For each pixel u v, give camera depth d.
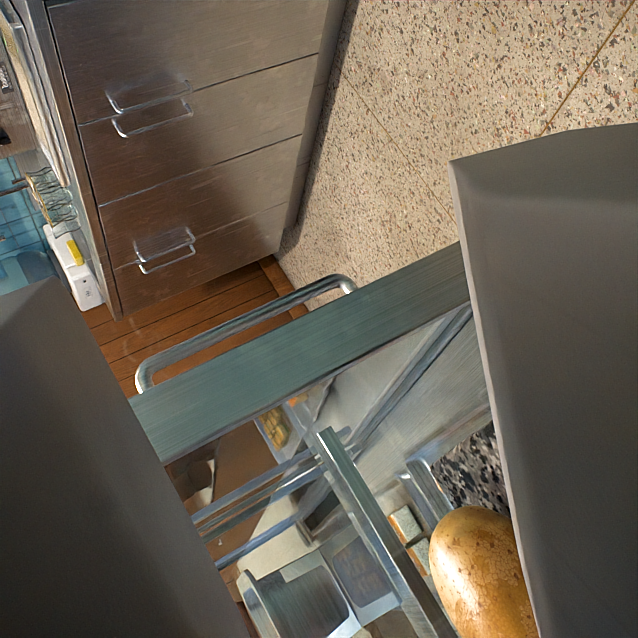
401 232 2.142
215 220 2.338
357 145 2.156
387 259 2.300
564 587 0.050
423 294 0.498
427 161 1.860
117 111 1.598
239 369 0.444
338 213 2.483
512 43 1.424
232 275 3.235
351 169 2.257
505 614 0.287
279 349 0.456
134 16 1.438
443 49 1.616
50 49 1.386
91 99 1.566
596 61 1.267
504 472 0.078
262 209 2.456
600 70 1.267
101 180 1.827
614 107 1.273
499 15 1.424
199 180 2.079
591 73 1.286
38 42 1.358
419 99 1.776
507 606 0.288
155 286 2.507
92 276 2.600
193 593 0.064
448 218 1.886
